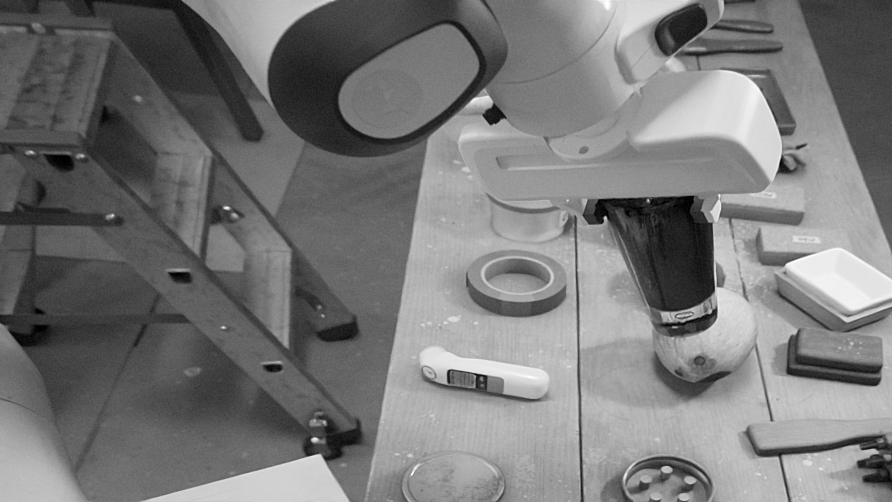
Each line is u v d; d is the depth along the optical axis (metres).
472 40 0.432
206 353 2.106
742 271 1.147
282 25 0.414
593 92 0.499
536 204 1.108
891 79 3.319
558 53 0.471
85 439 1.903
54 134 1.298
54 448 0.510
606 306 1.079
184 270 1.494
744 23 1.598
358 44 0.413
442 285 1.081
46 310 2.156
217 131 2.730
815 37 3.506
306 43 0.414
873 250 1.196
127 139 2.656
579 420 0.965
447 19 0.417
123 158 2.592
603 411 0.958
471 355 1.002
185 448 1.908
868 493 0.906
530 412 0.949
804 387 1.007
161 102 1.631
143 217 1.403
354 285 2.318
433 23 0.415
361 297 2.289
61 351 2.070
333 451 1.888
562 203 0.657
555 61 0.474
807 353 0.997
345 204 2.552
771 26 1.602
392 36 0.413
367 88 0.431
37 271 2.246
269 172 2.614
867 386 1.016
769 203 1.208
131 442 1.908
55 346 2.079
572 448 0.919
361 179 2.641
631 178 0.594
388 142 0.460
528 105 0.503
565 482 0.887
